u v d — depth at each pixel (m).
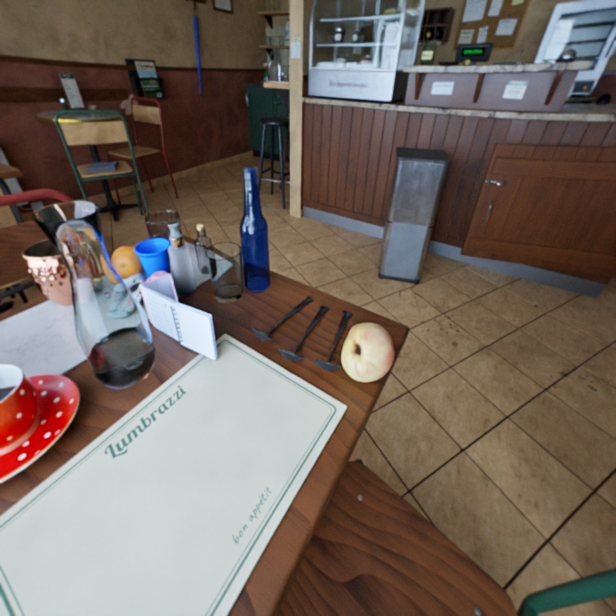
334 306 0.642
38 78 2.609
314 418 0.433
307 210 3.008
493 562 0.958
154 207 3.176
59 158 2.849
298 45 2.343
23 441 0.395
